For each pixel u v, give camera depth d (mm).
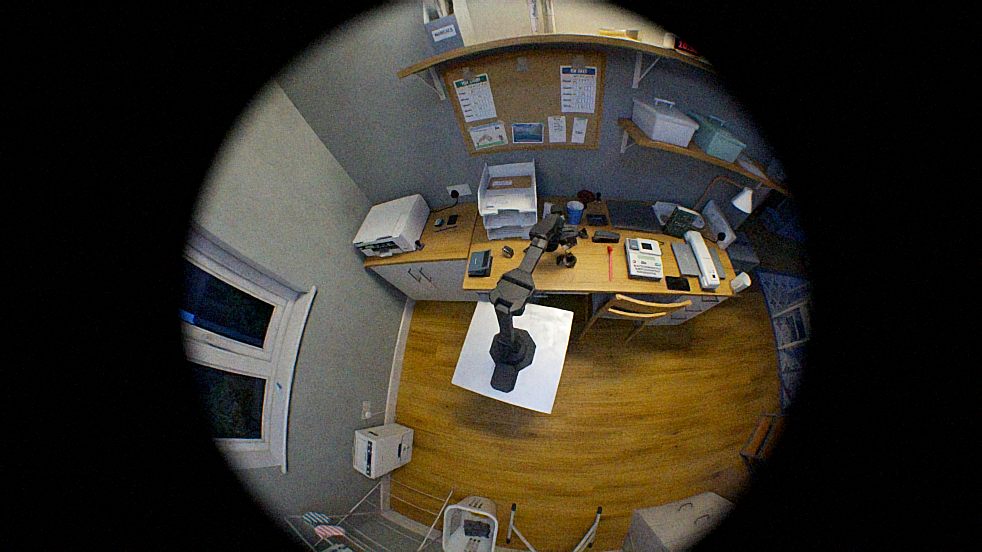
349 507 724
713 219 726
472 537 885
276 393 608
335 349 977
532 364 841
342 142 725
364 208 1154
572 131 684
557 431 1199
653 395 1127
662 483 807
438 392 1476
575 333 1457
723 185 614
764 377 779
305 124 536
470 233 1071
